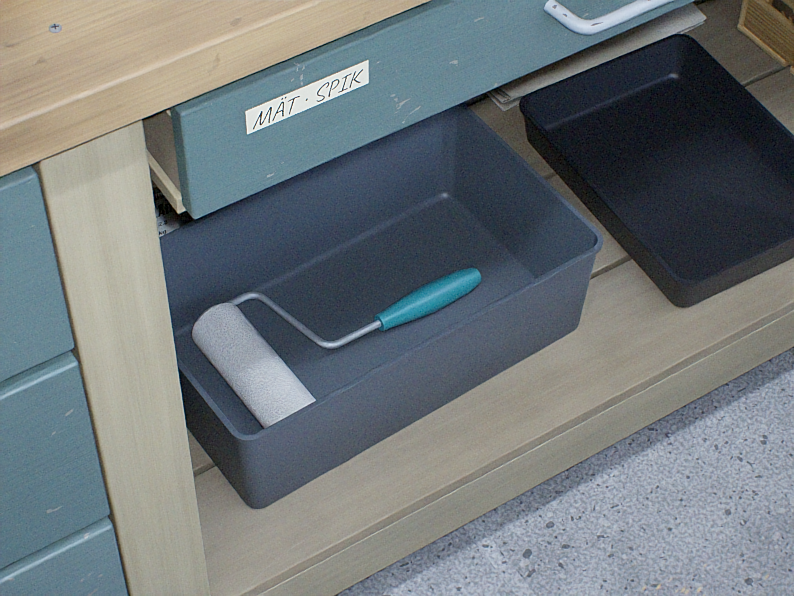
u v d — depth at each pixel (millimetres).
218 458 1589
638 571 1797
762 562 1806
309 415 1515
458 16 1135
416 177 1798
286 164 1139
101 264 1133
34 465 1207
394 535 1617
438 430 1647
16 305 1086
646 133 1906
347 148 1163
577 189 1826
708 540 1822
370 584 1784
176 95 1024
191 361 1696
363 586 1783
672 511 1845
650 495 1858
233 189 1127
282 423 1490
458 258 1785
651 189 1851
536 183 1686
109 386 1224
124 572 1407
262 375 1616
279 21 1030
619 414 1708
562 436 1671
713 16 2035
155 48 1007
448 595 1777
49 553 1295
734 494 1860
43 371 1153
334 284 1761
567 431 1671
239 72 1040
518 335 1653
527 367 1697
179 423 1301
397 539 1625
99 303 1158
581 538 1822
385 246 1795
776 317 1757
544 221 1704
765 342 1783
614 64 1903
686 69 1948
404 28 1114
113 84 990
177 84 1018
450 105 1194
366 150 1722
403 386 1584
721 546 1818
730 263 1713
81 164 1061
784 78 1967
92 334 1175
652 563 1804
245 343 1639
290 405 1593
